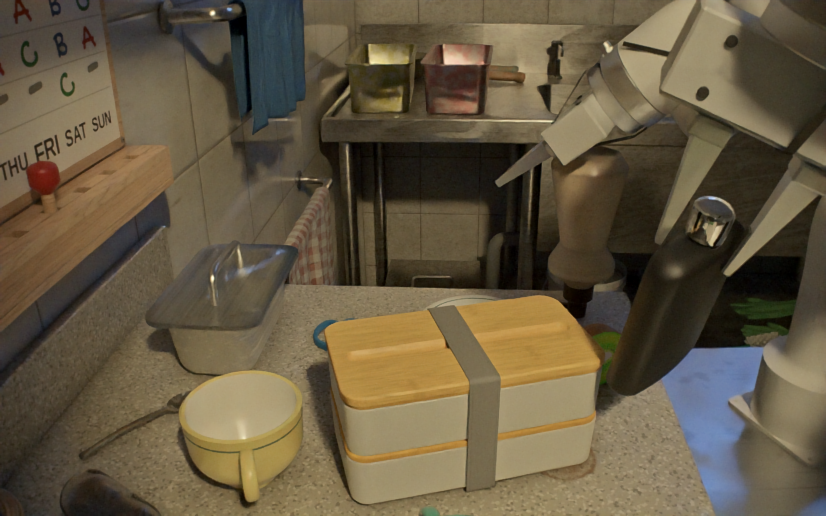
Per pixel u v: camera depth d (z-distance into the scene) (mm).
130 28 733
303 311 759
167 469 529
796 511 634
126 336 712
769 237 390
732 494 661
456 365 483
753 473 686
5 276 447
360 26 2200
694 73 346
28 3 529
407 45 1961
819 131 340
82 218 543
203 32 942
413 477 488
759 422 749
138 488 510
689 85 350
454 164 2358
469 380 465
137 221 766
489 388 469
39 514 483
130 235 750
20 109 527
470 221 2436
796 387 695
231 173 1077
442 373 475
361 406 452
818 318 681
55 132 577
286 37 1042
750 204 1614
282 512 489
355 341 514
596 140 590
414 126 1605
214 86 992
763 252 1659
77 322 617
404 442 474
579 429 507
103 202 575
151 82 790
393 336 520
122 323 703
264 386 541
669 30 559
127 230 743
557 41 2055
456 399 469
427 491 497
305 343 698
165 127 832
